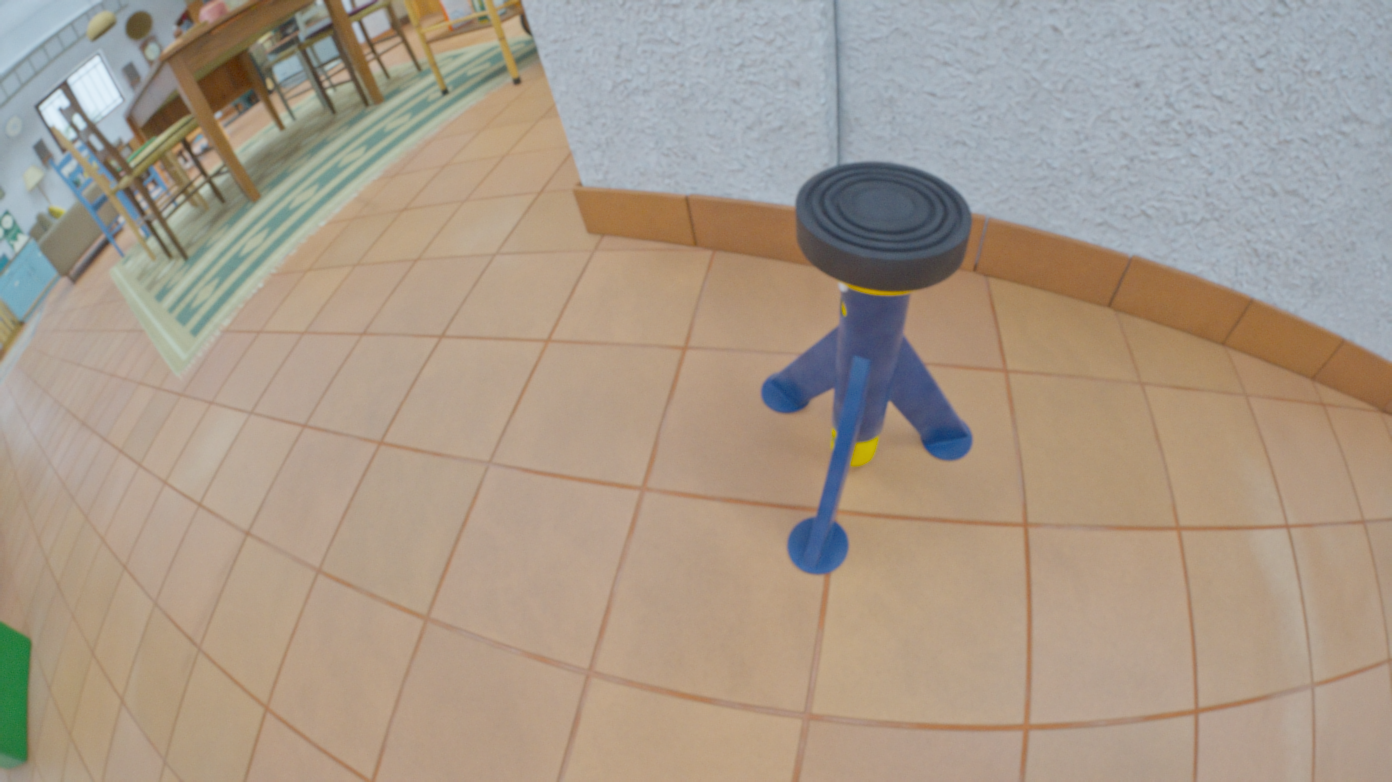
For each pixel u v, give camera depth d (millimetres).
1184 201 433
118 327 1311
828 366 466
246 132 3139
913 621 422
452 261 901
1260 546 353
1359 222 272
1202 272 478
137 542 614
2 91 1886
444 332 779
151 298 1336
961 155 559
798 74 517
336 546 562
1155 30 320
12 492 860
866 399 419
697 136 642
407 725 418
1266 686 266
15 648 407
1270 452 409
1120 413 499
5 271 2679
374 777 383
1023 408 532
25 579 590
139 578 563
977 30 431
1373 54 144
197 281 1247
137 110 1406
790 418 579
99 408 963
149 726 395
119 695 423
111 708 404
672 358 661
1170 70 340
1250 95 294
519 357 709
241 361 872
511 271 841
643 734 399
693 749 386
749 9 475
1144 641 348
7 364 2339
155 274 1509
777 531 502
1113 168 463
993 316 623
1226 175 375
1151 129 401
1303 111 257
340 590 522
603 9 533
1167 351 534
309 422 710
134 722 396
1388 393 338
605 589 491
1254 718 253
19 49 1610
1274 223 366
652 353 672
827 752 366
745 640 441
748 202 686
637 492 553
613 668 441
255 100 4982
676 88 594
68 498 743
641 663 441
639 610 473
